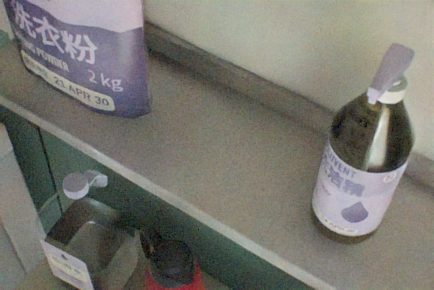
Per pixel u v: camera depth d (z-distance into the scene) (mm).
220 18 805
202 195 760
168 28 880
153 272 1107
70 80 814
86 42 740
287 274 1173
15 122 1433
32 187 1670
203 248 1310
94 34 728
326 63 751
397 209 753
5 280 1661
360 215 665
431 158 758
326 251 716
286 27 749
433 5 616
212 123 830
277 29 760
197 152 800
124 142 807
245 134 819
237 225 735
